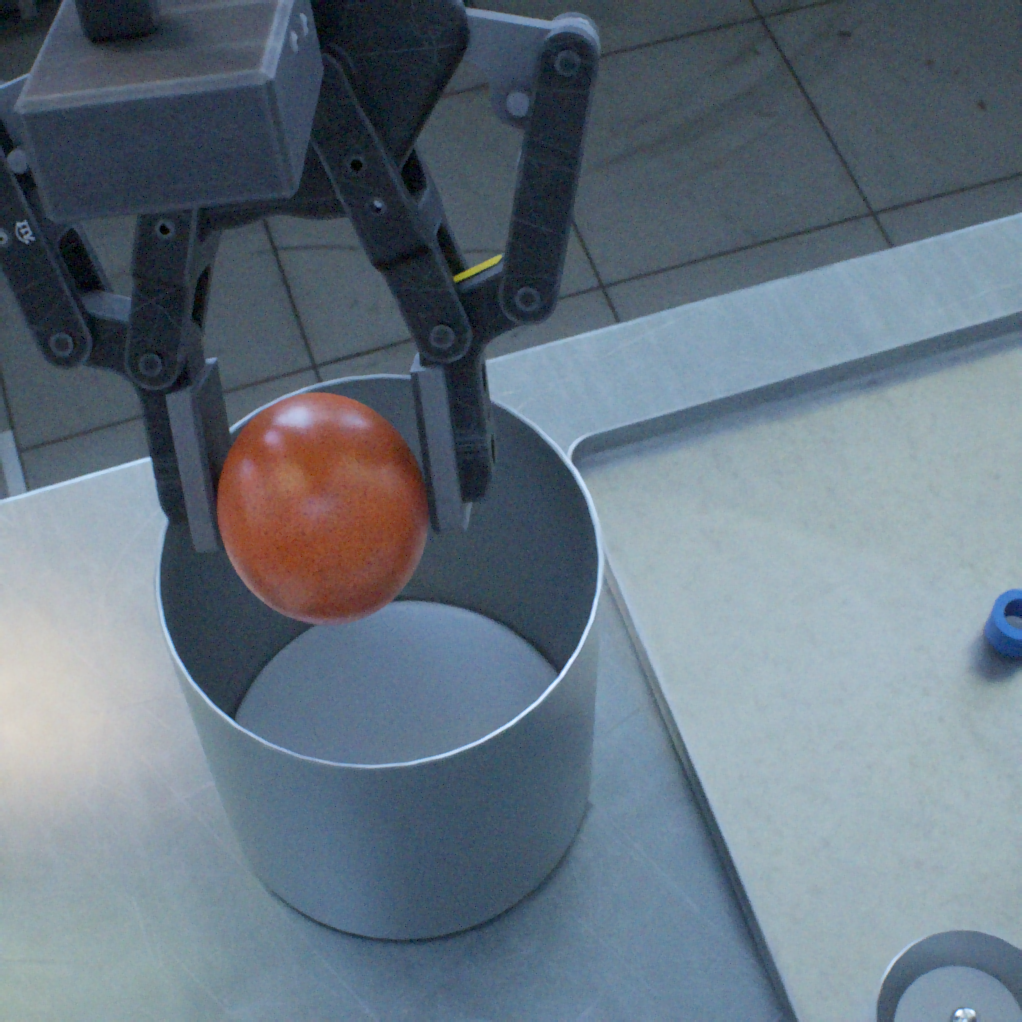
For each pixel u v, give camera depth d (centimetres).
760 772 71.6
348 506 39.1
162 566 59.7
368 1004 67.4
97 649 74.6
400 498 39.8
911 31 216.4
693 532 76.9
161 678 74.0
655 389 80.7
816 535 76.8
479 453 41.2
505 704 73.0
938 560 76.2
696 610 75.1
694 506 77.5
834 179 205.0
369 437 40.1
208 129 30.1
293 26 31.5
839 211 202.7
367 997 67.5
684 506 77.5
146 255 38.9
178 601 62.3
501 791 59.8
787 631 74.6
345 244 200.7
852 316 82.6
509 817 61.9
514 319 39.5
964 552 76.4
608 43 215.3
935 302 83.0
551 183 38.4
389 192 38.1
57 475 186.5
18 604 75.6
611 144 207.6
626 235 201.1
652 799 71.3
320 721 72.7
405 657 74.1
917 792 71.2
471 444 41.1
